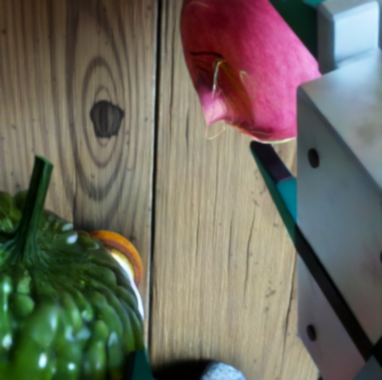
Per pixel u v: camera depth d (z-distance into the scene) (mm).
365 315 271
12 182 552
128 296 252
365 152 249
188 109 520
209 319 601
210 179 544
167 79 511
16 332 215
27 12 492
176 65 506
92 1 487
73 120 527
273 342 609
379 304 257
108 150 537
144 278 585
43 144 536
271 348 612
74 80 513
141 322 255
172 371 627
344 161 254
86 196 554
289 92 371
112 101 519
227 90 381
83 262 255
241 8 363
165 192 551
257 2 360
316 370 621
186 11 390
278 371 623
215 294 590
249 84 371
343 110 264
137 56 504
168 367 626
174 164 540
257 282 583
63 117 526
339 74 277
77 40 500
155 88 521
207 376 598
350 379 301
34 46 503
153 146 537
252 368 623
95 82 513
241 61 368
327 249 289
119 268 264
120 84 513
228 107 387
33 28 497
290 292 586
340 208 268
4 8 491
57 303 225
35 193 240
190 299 593
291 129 391
